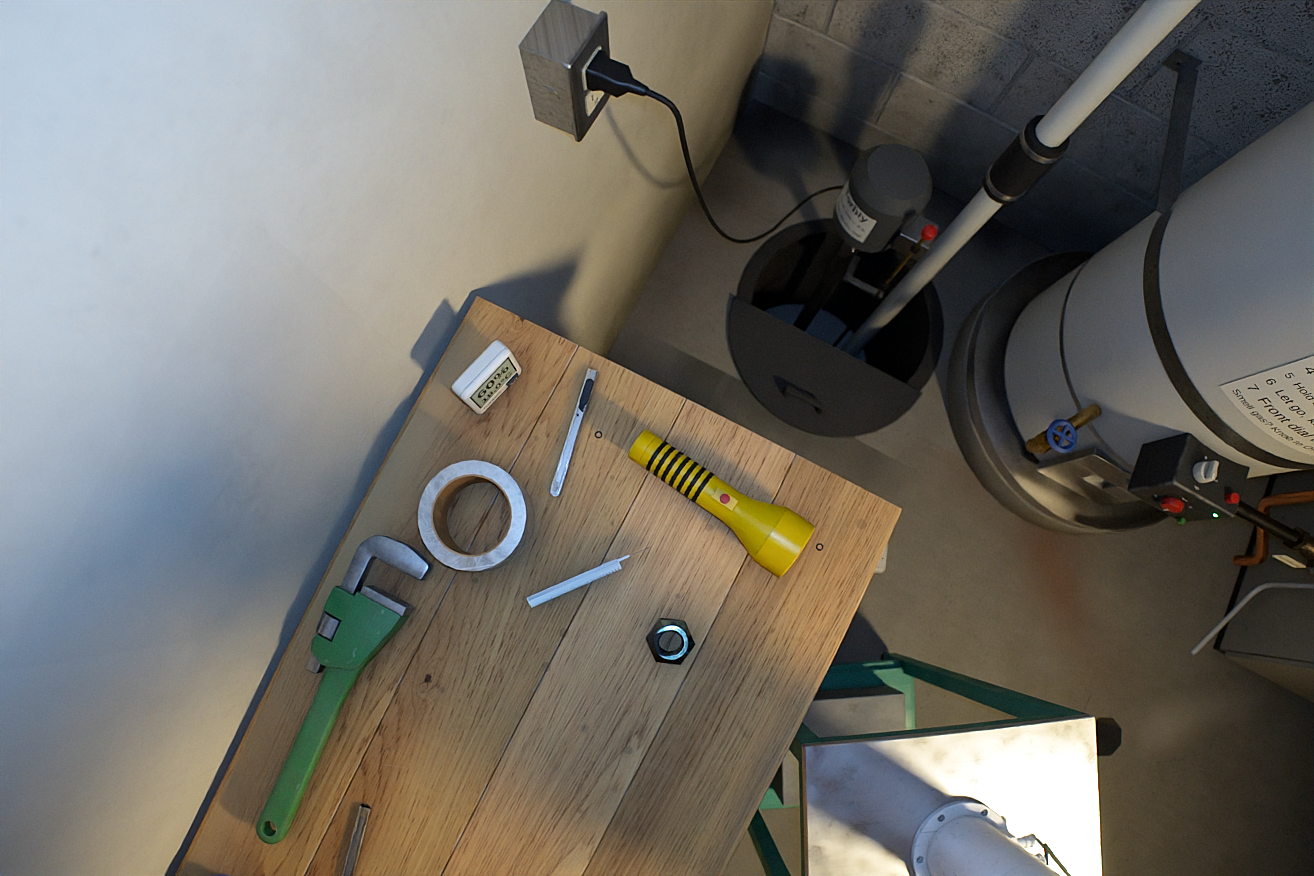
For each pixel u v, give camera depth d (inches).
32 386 11.36
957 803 29.65
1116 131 48.99
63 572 13.94
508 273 31.63
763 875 56.92
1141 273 39.73
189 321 14.44
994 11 45.15
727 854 25.48
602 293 50.39
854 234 52.28
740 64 54.68
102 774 18.36
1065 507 57.87
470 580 26.80
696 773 25.92
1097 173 53.88
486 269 29.07
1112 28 41.88
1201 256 34.49
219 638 21.74
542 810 25.59
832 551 27.23
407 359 26.17
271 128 13.94
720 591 26.93
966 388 59.37
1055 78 47.63
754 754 26.06
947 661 59.85
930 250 54.89
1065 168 55.05
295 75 13.78
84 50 9.59
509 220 28.73
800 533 25.01
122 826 20.52
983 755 30.30
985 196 45.06
